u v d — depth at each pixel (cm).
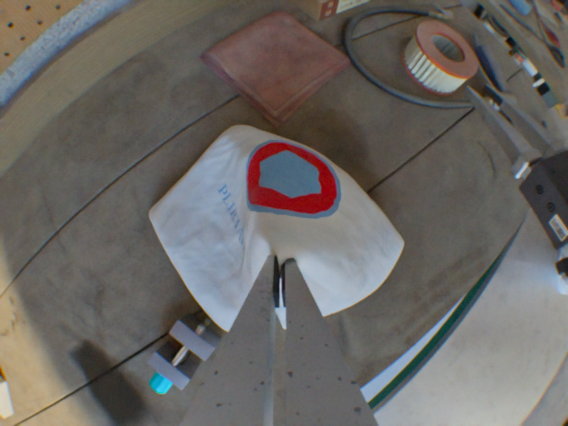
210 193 21.8
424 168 26.8
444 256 25.5
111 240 24.0
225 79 27.0
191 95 26.7
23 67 18.3
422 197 26.3
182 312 23.4
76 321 22.4
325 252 13.7
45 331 21.7
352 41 29.0
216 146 22.0
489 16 68.1
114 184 24.8
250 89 26.2
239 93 26.8
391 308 24.5
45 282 22.7
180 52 27.5
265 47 27.3
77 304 22.7
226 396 5.7
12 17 11.1
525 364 34.4
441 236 25.8
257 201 15.3
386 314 24.4
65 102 24.9
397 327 24.2
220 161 21.7
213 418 5.1
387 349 23.8
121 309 23.0
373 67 28.5
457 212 26.3
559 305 36.6
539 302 36.4
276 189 15.6
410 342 24.0
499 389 33.5
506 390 33.5
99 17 21.3
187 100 26.5
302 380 6.1
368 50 28.9
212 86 26.9
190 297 23.7
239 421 5.0
